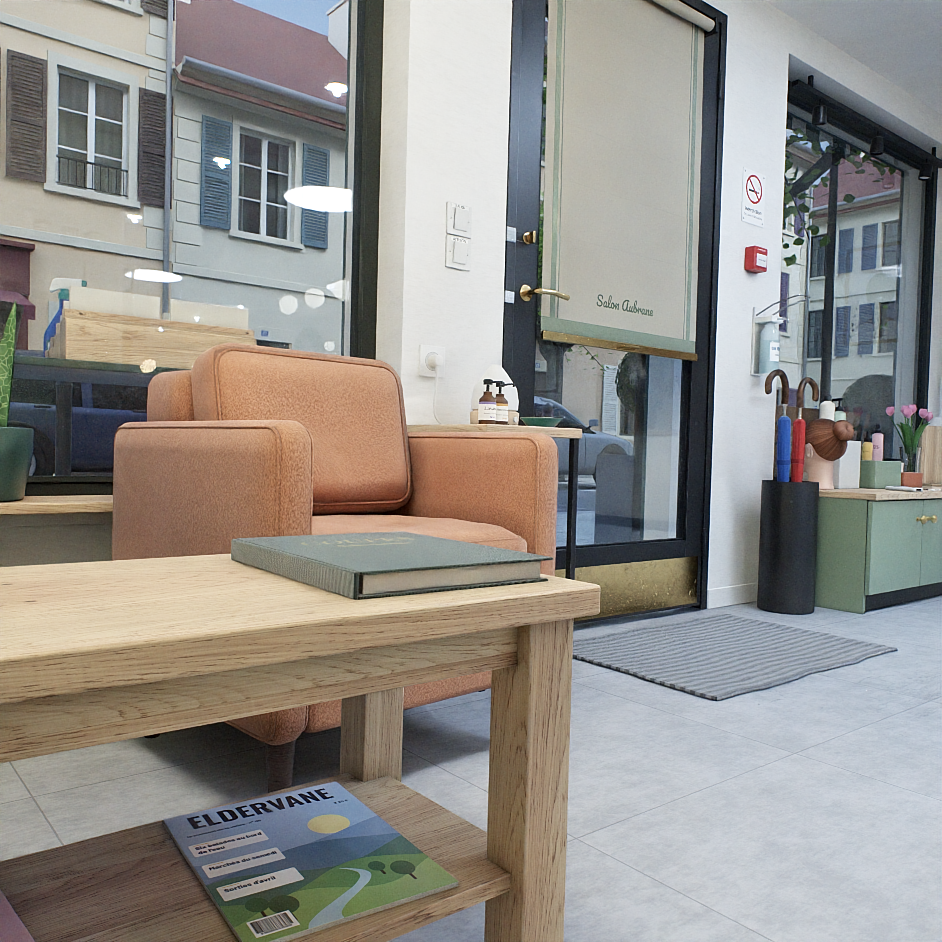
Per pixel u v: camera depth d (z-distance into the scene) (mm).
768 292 3257
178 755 1500
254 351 1540
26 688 516
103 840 882
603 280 2645
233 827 908
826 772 1501
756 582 3278
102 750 1514
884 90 3780
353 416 1648
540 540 1542
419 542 966
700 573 3057
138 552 1474
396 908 767
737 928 997
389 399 1721
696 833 1245
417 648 752
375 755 1063
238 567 900
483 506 1620
